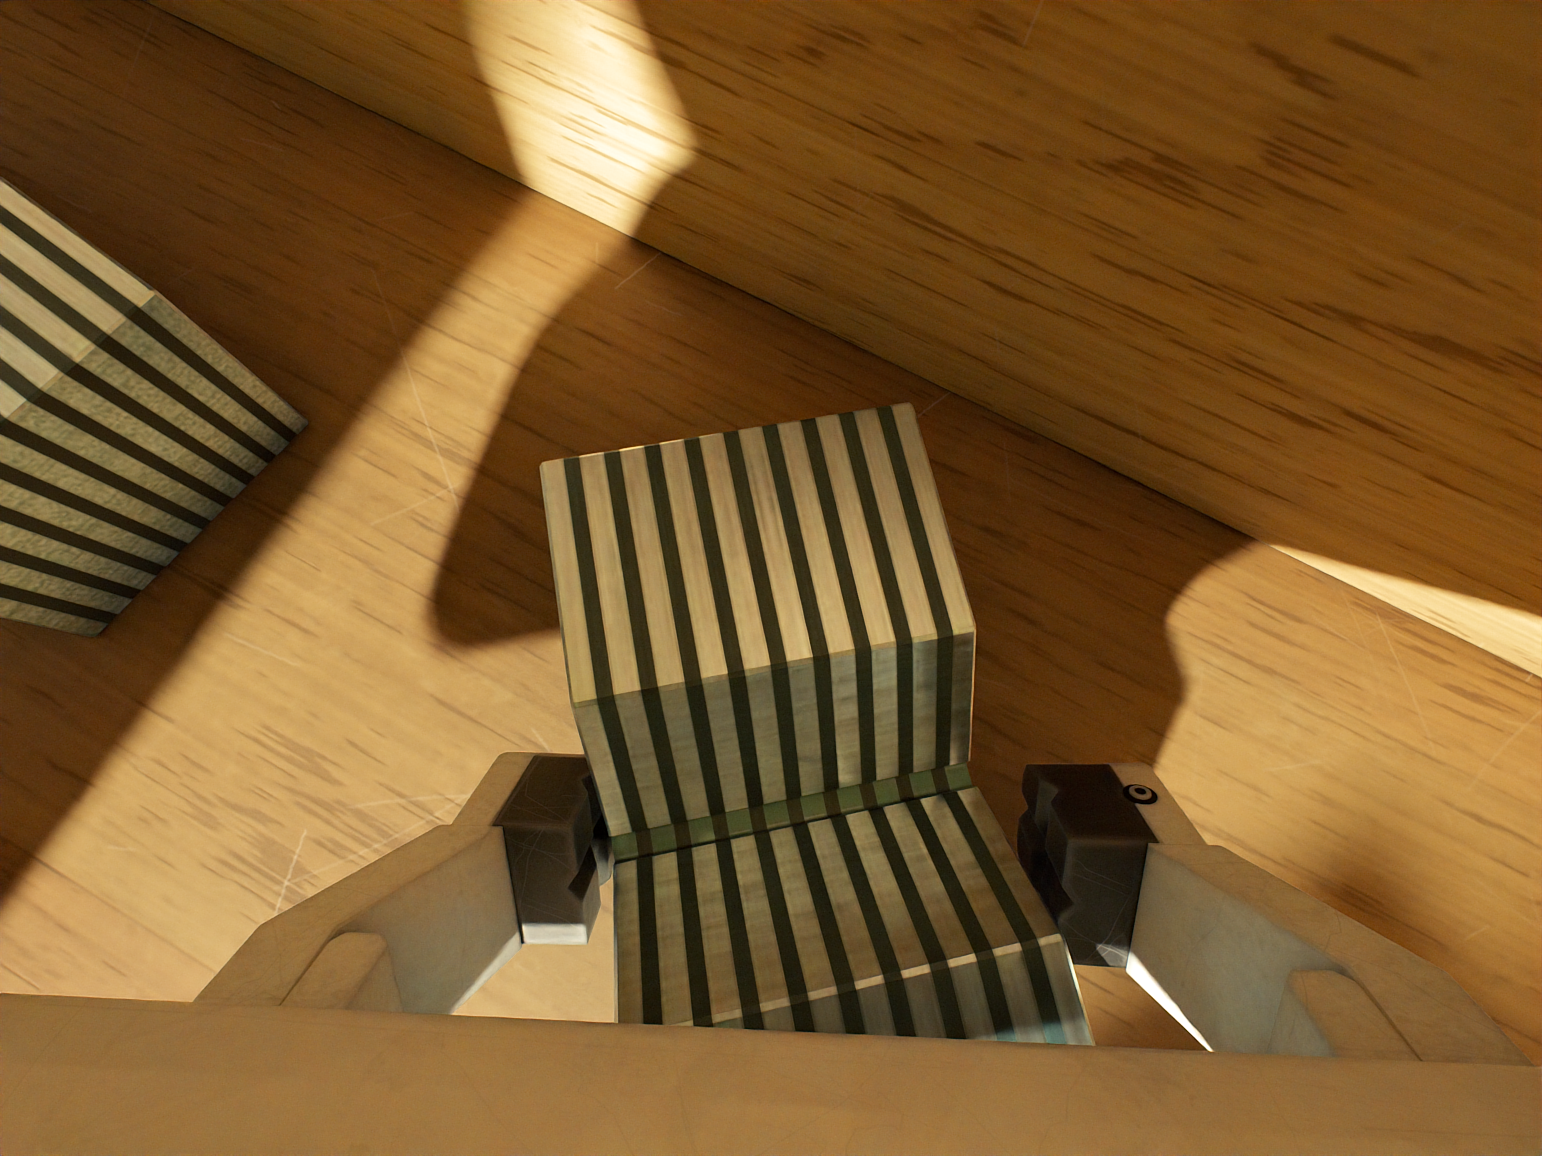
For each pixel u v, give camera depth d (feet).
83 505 0.362
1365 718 0.434
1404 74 0.226
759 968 0.273
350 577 0.433
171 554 0.425
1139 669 0.436
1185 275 0.322
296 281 0.487
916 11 0.280
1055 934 0.272
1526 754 0.431
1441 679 0.442
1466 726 0.435
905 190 0.356
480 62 0.423
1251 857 0.409
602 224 0.509
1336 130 0.247
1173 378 0.377
